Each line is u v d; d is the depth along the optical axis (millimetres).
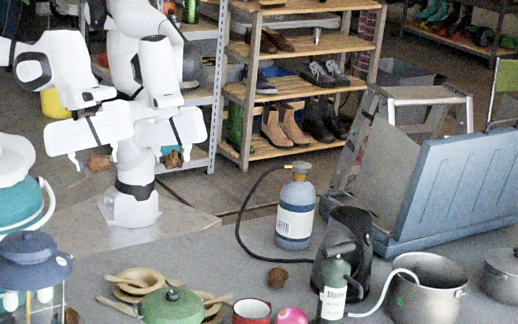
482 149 2209
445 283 2090
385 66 5360
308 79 4969
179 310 1539
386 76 5035
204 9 5080
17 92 5587
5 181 1551
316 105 5166
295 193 2234
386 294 2129
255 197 4388
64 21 7491
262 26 4767
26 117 5170
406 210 2181
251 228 2399
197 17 4361
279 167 2229
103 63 4708
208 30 4271
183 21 4360
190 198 4303
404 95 3717
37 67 1887
